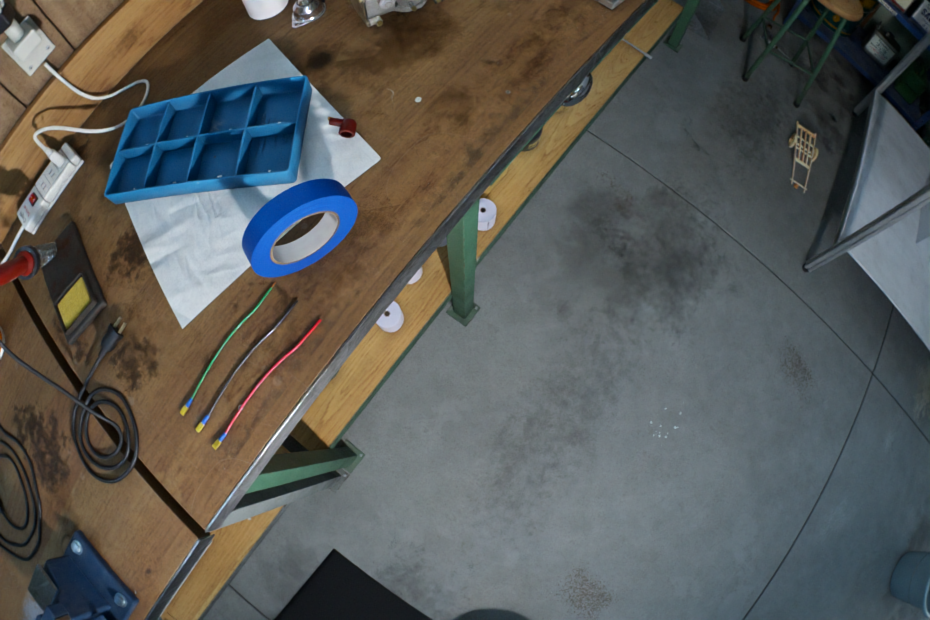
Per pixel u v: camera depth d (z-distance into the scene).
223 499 0.505
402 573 1.294
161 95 0.627
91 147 0.613
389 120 0.602
